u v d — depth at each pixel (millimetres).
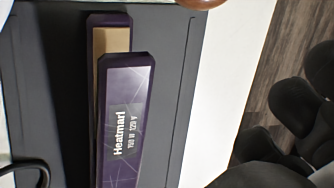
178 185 360
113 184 256
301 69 1597
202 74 302
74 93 271
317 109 109
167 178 349
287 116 114
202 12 268
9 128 269
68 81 264
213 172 371
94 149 288
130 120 218
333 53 94
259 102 1624
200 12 268
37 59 248
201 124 331
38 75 254
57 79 260
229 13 279
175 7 259
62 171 306
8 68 245
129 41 246
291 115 113
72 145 295
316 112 109
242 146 125
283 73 1576
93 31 234
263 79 1559
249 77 319
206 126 334
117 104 207
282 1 1381
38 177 301
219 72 306
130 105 210
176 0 205
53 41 245
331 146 102
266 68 1532
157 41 269
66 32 245
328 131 104
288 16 1426
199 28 274
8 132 274
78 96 273
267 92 1606
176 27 268
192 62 289
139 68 195
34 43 242
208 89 312
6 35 234
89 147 290
